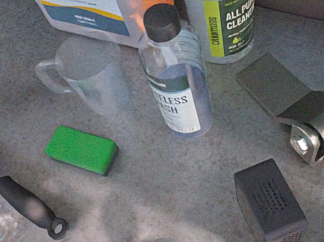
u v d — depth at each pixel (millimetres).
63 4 558
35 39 639
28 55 625
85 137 504
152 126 522
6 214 500
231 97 520
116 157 510
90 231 470
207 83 437
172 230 452
